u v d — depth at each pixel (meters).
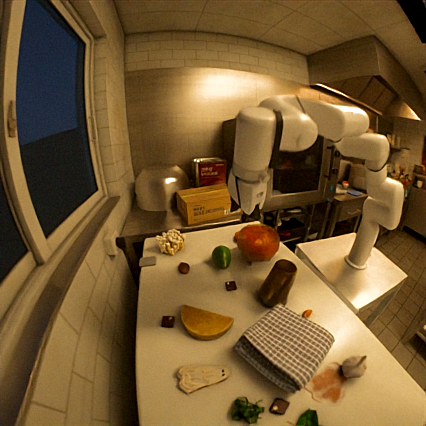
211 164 1.196
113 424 0.189
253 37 1.094
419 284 0.871
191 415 0.176
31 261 0.305
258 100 1.385
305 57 1.267
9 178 0.238
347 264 0.594
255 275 0.536
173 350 0.318
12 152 0.234
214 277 0.543
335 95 1.500
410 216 1.621
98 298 0.451
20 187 0.269
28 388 0.081
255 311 0.408
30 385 0.087
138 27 0.850
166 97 1.225
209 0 0.617
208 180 1.238
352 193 1.204
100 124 0.752
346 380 0.171
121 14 0.635
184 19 0.835
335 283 0.519
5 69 0.139
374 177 0.409
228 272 0.560
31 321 0.195
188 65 1.153
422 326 0.404
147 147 1.348
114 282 0.621
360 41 0.621
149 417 0.164
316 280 0.474
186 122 1.341
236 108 1.378
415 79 0.654
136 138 1.298
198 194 0.962
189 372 0.261
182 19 0.833
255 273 0.545
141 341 0.334
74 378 0.190
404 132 1.709
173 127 1.334
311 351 0.227
